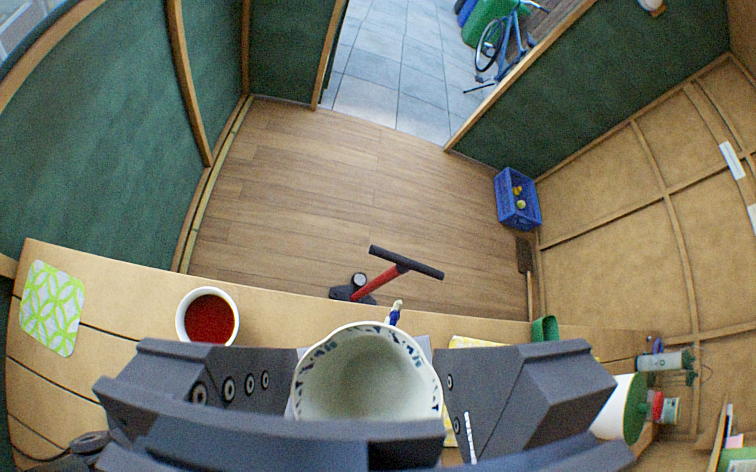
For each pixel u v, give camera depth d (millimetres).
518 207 1899
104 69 269
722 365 553
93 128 320
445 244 1562
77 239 360
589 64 912
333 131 1477
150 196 684
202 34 598
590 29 724
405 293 1384
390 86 1782
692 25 365
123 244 575
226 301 291
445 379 124
